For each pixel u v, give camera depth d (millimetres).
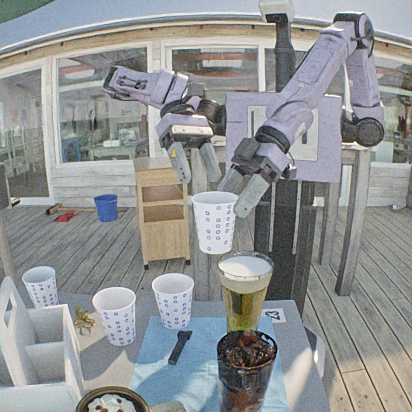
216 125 889
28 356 380
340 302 1811
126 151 4078
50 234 3018
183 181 535
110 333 512
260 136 531
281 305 645
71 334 451
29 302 633
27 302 632
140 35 3286
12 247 2662
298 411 367
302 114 523
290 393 405
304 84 540
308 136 796
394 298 1762
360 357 1313
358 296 1852
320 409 363
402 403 946
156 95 585
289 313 615
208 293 1903
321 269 2256
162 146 564
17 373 305
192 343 536
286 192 1053
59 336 493
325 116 764
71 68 6887
